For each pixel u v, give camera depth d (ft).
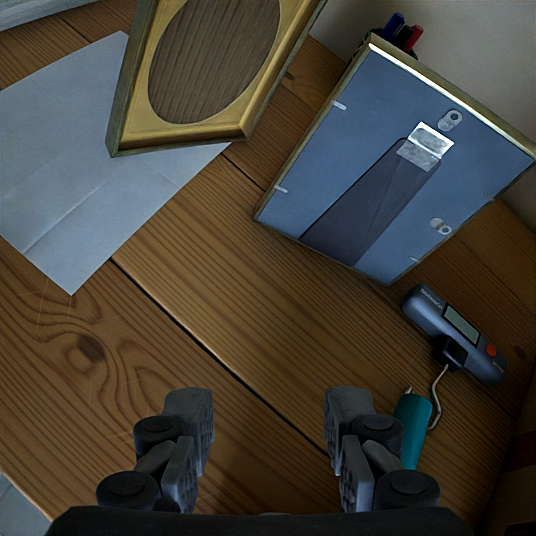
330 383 1.248
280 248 1.424
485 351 1.443
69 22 1.580
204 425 0.386
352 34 2.218
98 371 1.005
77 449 0.894
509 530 1.056
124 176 1.316
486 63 1.932
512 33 1.780
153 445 0.331
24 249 1.070
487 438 1.375
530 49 1.774
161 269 1.214
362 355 1.342
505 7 1.728
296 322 1.307
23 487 0.800
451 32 1.939
